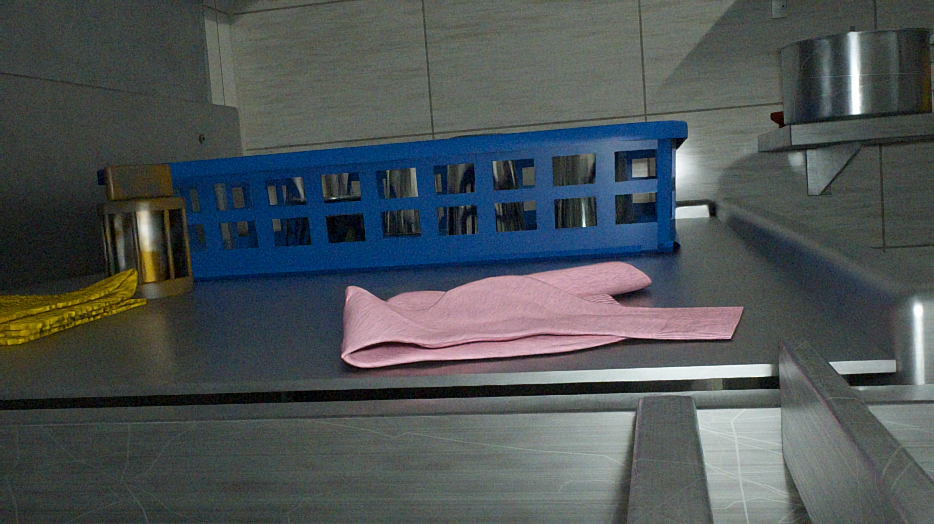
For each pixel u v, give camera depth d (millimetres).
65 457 303
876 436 156
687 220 1131
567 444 270
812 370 208
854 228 1220
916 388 263
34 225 878
